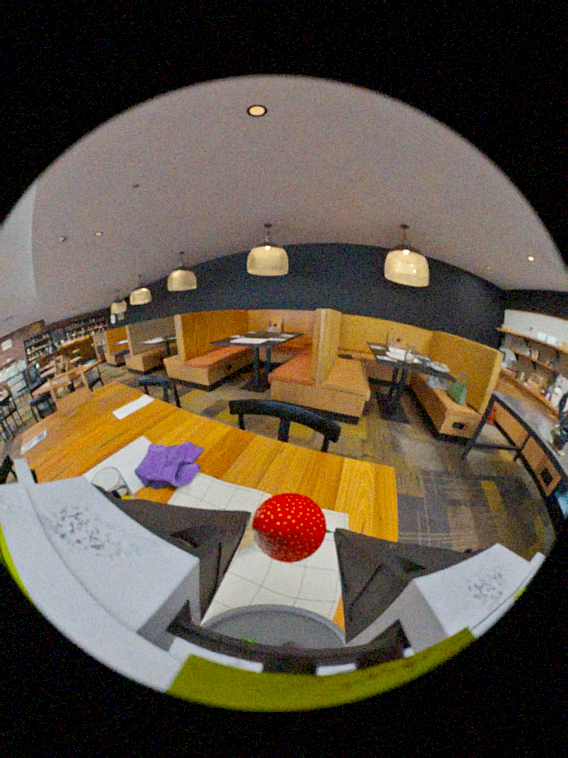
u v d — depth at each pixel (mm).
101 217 689
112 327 7152
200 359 2587
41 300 1461
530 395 653
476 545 359
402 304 2511
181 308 4595
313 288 3097
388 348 2161
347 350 3258
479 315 1727
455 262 1498
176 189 824
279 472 435
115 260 1977
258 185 1004
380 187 728
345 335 3141
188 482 384
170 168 496
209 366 2375
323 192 1063
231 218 1710
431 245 1423
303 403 1975
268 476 423
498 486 635
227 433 577
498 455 941
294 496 68
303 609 132
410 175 391
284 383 1971
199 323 2573
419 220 993
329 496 362
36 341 3216
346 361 2523
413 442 1484
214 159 536
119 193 508
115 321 6766
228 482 401
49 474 250
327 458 475
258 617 129
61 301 2395
